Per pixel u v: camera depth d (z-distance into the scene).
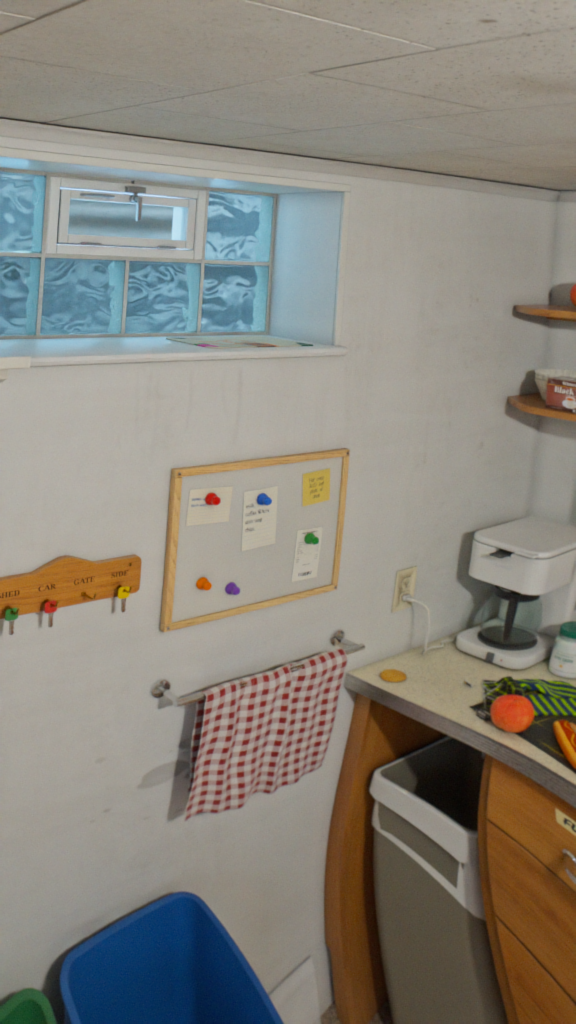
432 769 1.927
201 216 1.818
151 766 1.569
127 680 1.530
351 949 1.838
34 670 1.429
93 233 2.300
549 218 2.157
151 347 1.577
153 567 1.549
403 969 1.756
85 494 1.469
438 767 1.940
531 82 0.882
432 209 1.913
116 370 1.493
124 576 1.496
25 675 1.420
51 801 1.455
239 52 0.826
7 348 1.465
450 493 1.988
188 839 1.632
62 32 0.781
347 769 1.842
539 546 1.834
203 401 1.595
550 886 1.440
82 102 1.163
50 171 1.610
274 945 1.775
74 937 1.493
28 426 1.408
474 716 1.595
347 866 1.834
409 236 1.876
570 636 1.748
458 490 2.004
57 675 1.453
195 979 1.544
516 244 2.084
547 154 1.459
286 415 1.705
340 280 1.768
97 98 1.125
